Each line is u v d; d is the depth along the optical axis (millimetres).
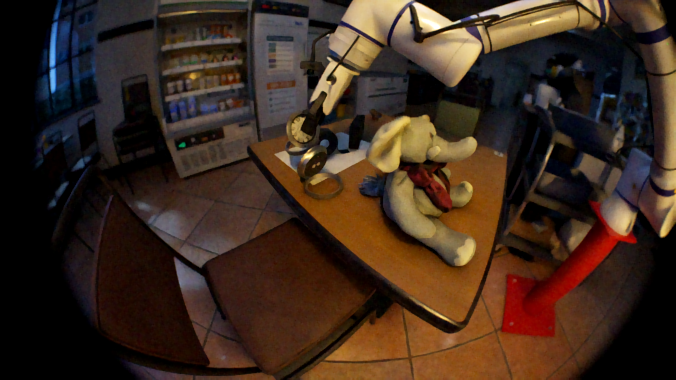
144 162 1293
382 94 3169
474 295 180
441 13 4843
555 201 615
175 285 189
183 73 1399
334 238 291
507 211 1027
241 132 1656
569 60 4736
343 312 333
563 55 4576
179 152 1214
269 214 1172
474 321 513
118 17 595
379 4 260
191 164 1325
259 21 1416
